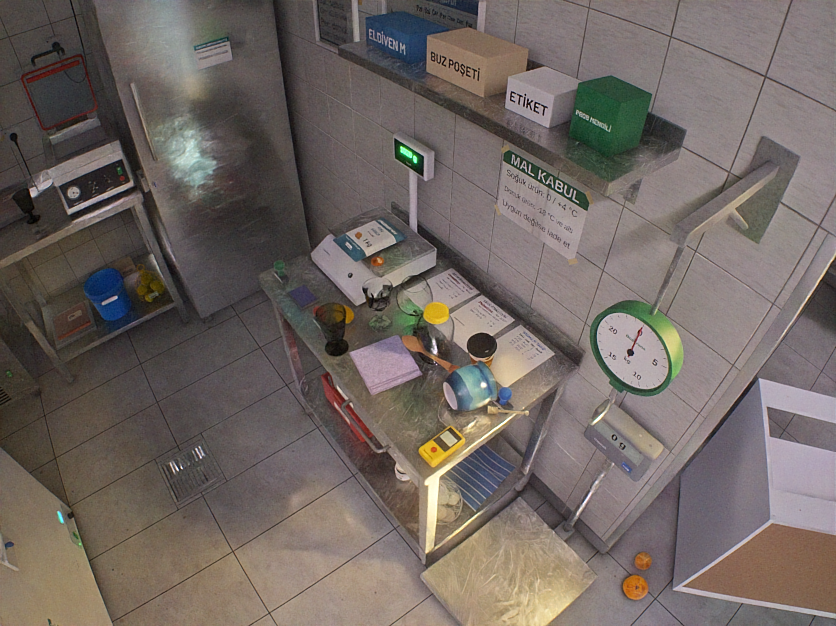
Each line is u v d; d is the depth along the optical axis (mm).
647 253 1148
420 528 1638
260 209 2451
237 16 1804
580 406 1628
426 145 1653
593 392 1542
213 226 2331
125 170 2072
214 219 2313
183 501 2040
